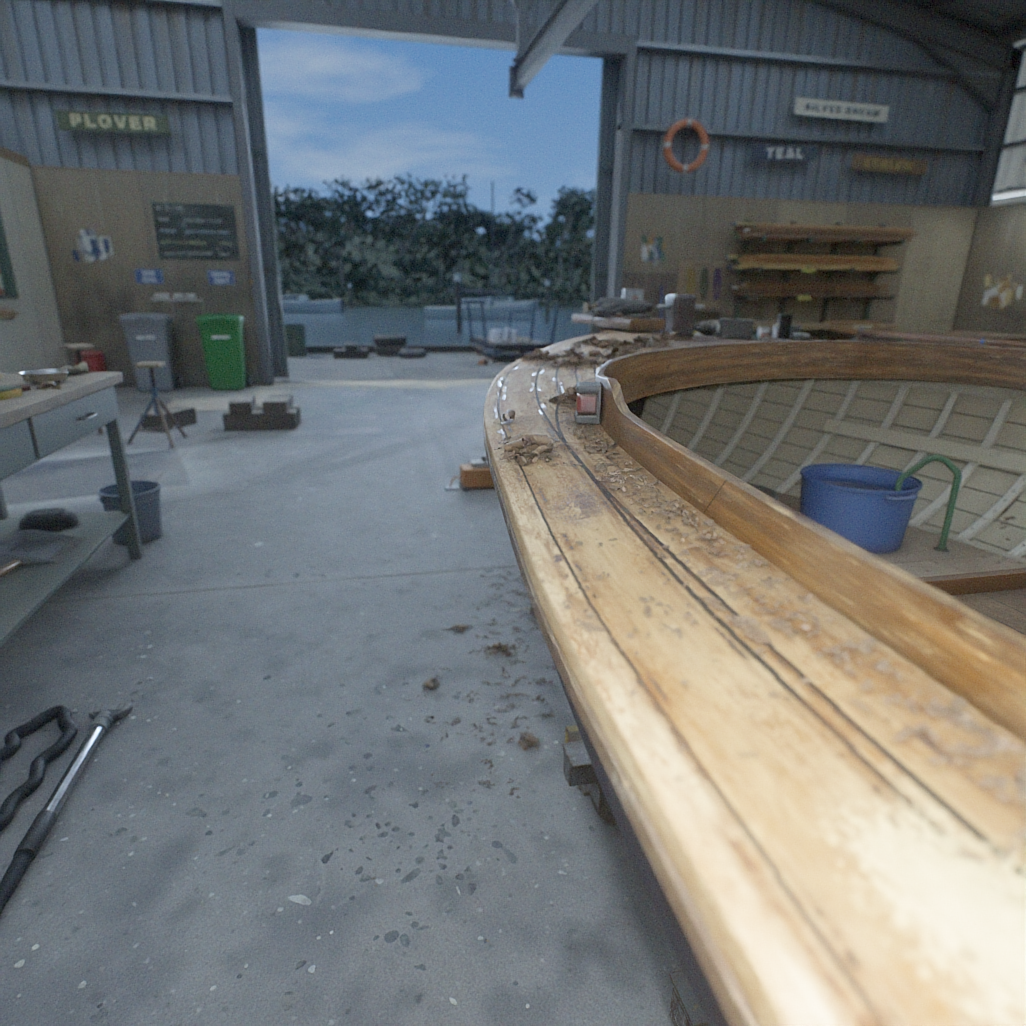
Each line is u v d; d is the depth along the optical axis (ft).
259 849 4.722
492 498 12.852
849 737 1.192
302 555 9.979
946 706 1.240
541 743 5.860
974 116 31.988
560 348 7.521
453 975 3.866
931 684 1.313
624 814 1.556
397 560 9.829
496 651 7.337
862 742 1.177
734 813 1.054
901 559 6.134
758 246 30.784
